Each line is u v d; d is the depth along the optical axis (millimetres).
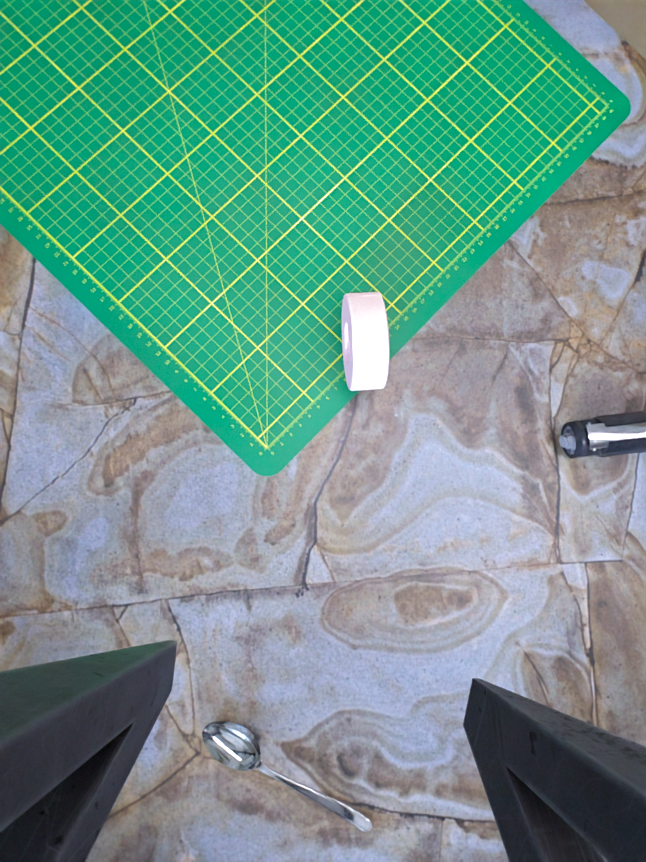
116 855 406
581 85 501
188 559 433
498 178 485
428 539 448
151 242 457
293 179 471
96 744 78
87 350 446
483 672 439
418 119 486
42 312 447
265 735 422
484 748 101
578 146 494
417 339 466
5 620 418
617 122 499
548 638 445
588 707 441
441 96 490
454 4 501
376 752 426
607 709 442
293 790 419
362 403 456
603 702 443
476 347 469
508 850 89
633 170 498
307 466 447
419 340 466
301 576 437
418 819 423
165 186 463
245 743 418
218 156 469
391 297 466
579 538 456
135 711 91
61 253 450
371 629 436
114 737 84
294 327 457
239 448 442
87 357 445
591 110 498
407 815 423
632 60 510
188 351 448
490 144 488
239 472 443
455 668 438
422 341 466
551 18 509
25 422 436
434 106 488
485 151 487
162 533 434
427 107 488
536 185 486
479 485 455
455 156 484
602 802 69
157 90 472
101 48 473
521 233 483
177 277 455
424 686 434
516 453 461
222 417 444
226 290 456
